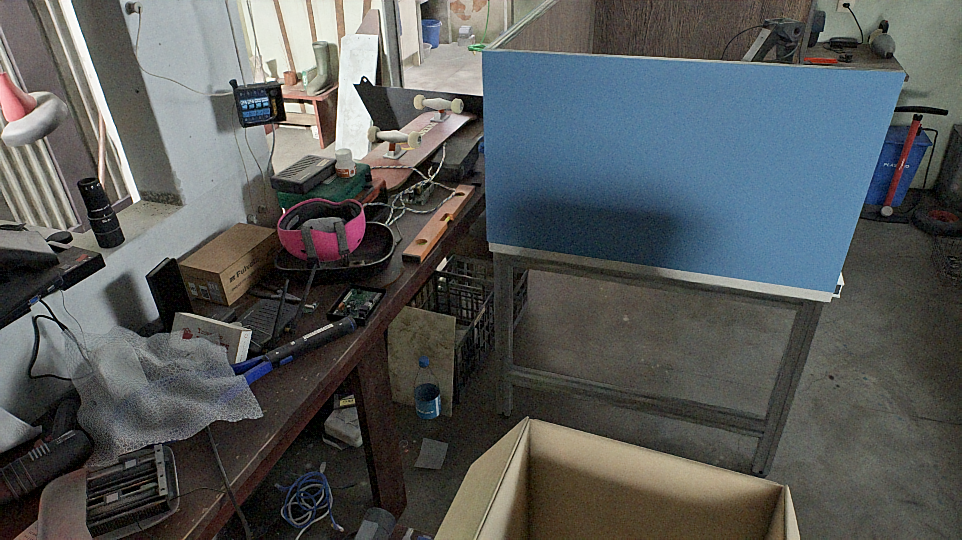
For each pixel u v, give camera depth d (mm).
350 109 4335
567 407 2338
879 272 3000
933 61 3361
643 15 2858
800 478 2041
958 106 3431
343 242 1555
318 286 1605
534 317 2800
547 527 993
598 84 1546
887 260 3084
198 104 1583
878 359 2497
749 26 2742
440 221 1825
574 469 900
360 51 4278
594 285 2991
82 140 3440
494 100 1656
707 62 1441
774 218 1575
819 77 1381
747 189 1559
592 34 2954
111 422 1194
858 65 3087
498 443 920
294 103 4803
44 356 1284
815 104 1411
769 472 2022
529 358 2573
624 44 2950
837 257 1573
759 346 2586
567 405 2346
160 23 1436
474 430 2260
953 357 2492
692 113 1508
